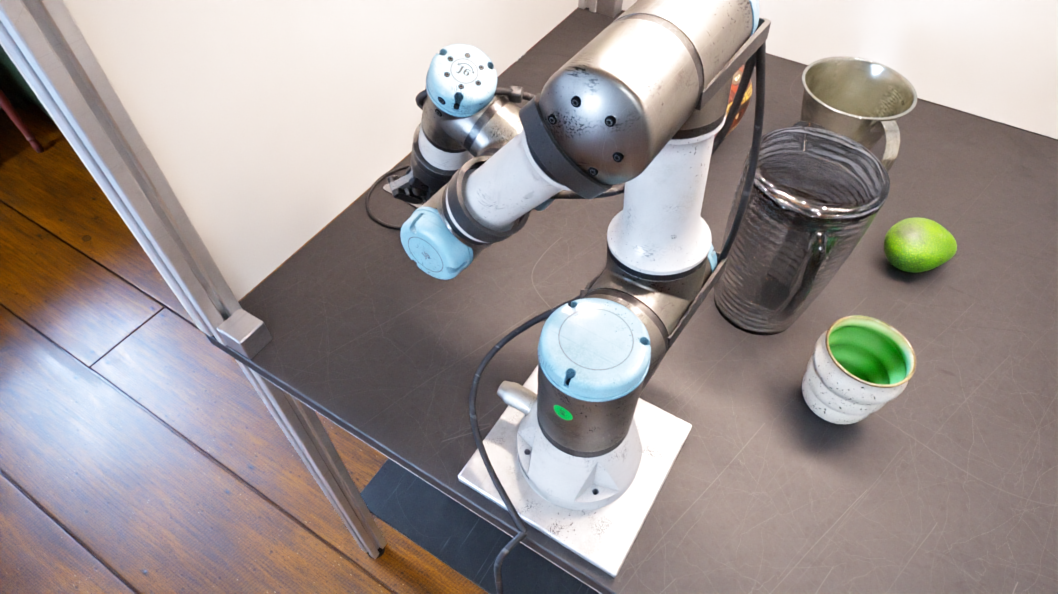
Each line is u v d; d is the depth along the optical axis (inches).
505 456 25.76
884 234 34.26
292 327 30.24
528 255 33.20
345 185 34.47
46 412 66.50
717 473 25.78
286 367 28.84
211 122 25.61
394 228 34.24
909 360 24.60
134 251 80.79
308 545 58.19
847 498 25.15
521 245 33.64
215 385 68.63
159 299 75.99
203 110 25.07
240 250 29.89
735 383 28.42
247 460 63.30
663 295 21.40
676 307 21.65
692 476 25.70
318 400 27.79
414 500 51.48
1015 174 37.38
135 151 21.71
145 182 22.90
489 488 24.92
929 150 38.73
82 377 69.18
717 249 33.52
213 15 23.74
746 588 23.05
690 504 24.98
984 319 30.71
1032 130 39.84
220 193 27.49
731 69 15.84
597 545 23.58
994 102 39.92
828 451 26.40
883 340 26.04
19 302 75.62
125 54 21.59
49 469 62.62
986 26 37.47
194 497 60.94
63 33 18.32
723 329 30.28
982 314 30.90
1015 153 38.59
